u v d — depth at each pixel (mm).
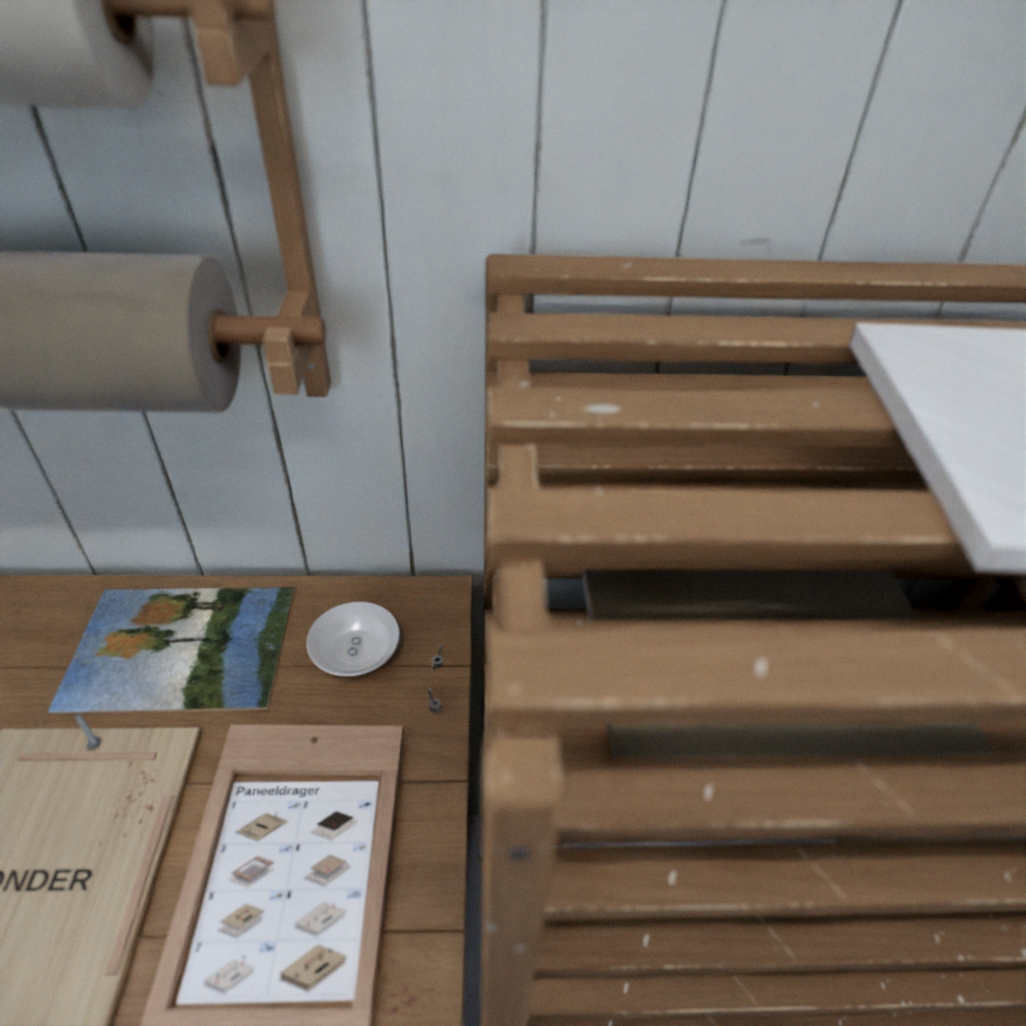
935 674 371
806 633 387
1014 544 414
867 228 737
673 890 534
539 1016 693
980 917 646
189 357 625
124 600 970
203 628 942
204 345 653
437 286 766
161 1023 634
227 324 669
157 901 714
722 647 379
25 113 650
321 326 677
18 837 743
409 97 649
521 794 338
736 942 626
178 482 929
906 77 649
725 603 705
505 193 706
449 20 612
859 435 524
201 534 989
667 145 681
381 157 682
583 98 653
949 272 702
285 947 689
